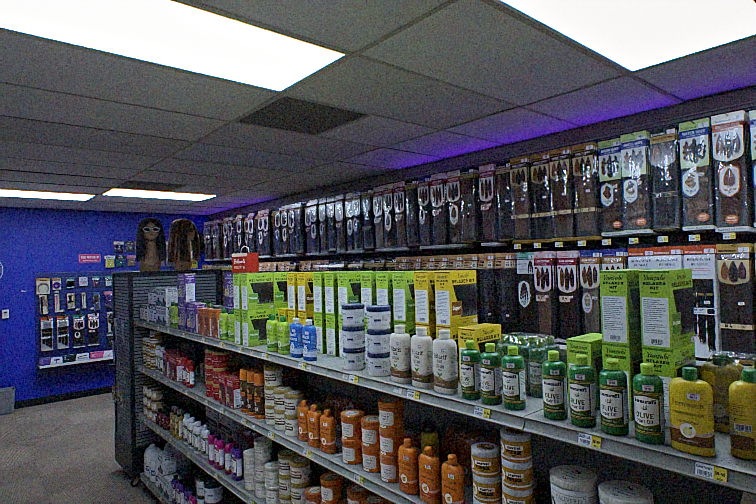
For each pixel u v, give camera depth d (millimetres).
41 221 6874
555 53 2152
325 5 1695
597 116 3142
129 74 2256
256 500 2511
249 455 2625
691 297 1268
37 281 6744
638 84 2574
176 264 4591
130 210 7442
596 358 1348
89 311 7200
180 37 1899
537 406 1396
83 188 5320
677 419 1052
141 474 4039
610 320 1289
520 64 2262
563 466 1338
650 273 1213
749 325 2530
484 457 1448
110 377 7367
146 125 3051
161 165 4262
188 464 3922
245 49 2021
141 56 2058
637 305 1295
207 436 3080
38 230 6848
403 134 3449
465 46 2053
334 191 5668
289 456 2349
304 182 5350
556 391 1272
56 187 5202
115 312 4515
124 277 4287
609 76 2448
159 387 3896
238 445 2782
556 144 3582
